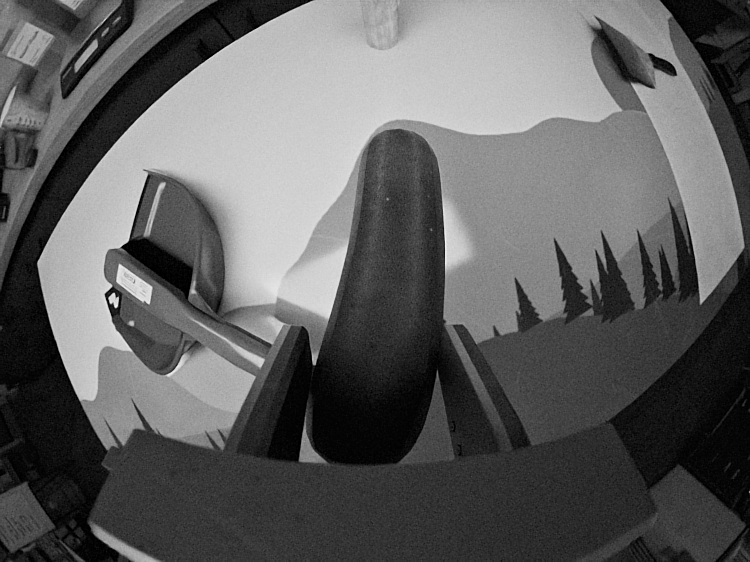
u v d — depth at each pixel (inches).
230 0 9.89
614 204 9.99
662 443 40.59
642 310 10.24
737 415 28.30
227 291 12.00
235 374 12.36
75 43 7.21
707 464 28.11
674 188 9.29
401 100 10.57
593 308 10.57
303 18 10.44
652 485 41.64
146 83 12.36
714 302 9.35
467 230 10.86
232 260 11.85
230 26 12.02
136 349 11.39
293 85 10.88
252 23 11.49
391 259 4.00
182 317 8.74
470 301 11.10
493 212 10.69
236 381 12.40
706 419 37.94
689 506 23.95
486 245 10.84
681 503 27.31
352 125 10.86
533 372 11.10
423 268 4.03
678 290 9.81
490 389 2.56
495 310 11.03
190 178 11.72
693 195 9.05
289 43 10.66
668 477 39.07
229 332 8.76
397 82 10.49
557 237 10.49
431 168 4.57
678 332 9.98
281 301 11.79
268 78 10.94
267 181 11.39
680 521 22.71
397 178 4.36
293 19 10.49
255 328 12.02
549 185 10.32
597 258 10.35
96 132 12.75
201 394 12.72
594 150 9.85
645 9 7.25
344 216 11.24
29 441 75.31
